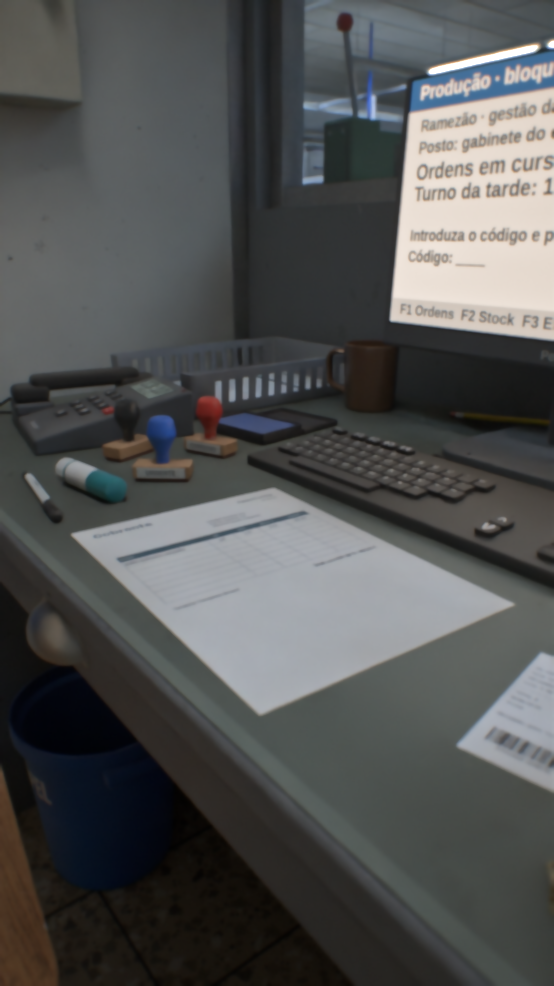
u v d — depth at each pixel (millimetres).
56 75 1076
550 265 739
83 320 1285
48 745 1194
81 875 1105
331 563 548
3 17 1011
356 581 519
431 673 409
